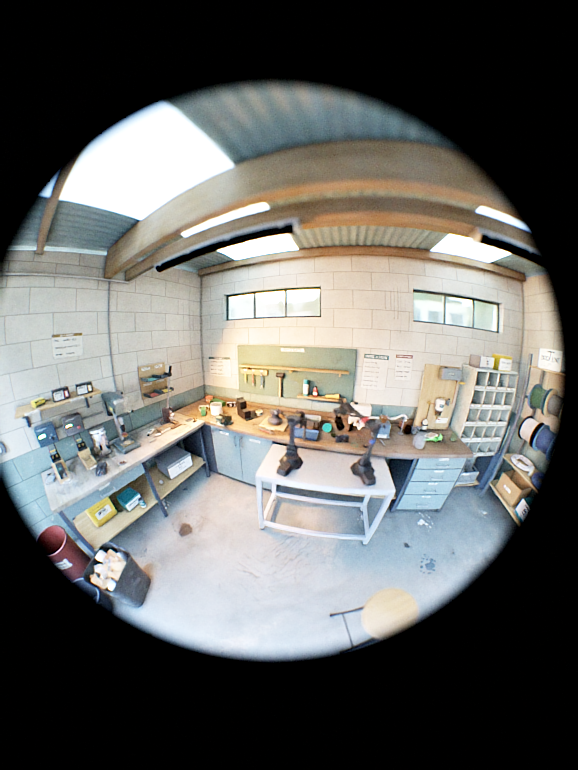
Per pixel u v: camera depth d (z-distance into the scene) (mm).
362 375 2024
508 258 765
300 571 1011
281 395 2433
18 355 595
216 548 1219
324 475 1295
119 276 1405
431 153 278
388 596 409
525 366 1003
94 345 1282
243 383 2618
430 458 1245
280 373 2334
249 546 1278
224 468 2226
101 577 411
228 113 284
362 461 1254
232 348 2607
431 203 515
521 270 795
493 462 1192
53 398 800
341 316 1997
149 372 1936
